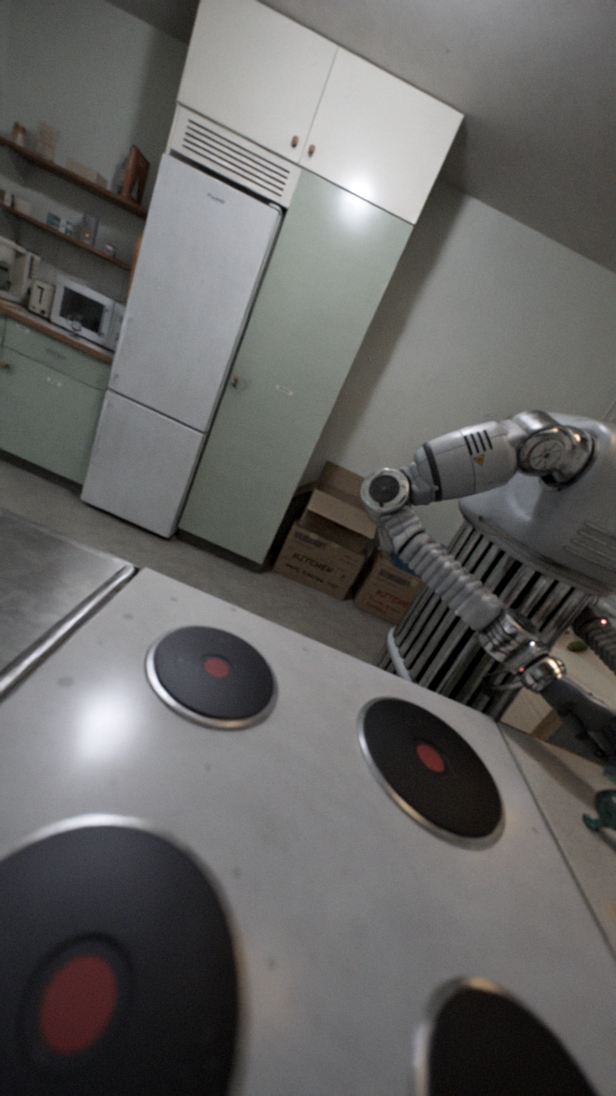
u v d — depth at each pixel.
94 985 0.221
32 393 2.423
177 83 2.297
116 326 2.407
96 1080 0.194
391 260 2.028
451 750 0.520
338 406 2.836
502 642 0.637
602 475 0.699
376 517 0.789
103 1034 0.208
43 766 0.311
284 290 2.115
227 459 2.460
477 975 0.311
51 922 0.234
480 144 1.944
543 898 0.395
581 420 0.774
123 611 0.501
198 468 2.497
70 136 2.427
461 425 2.809
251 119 1.881
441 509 3.030
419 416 2.812
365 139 1.871
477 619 0.669
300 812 0.367
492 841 0.425
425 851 0.386
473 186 2.264
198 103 1.878
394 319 2.617
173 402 2.289
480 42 1.476
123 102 2.348
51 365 2.355
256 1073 0.222
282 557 2.875
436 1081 0.244
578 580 0.810
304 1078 0.228
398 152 1.877
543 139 1.751
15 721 0.331
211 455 2.460
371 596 2.931
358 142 1.877
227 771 0.372
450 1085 0.245
